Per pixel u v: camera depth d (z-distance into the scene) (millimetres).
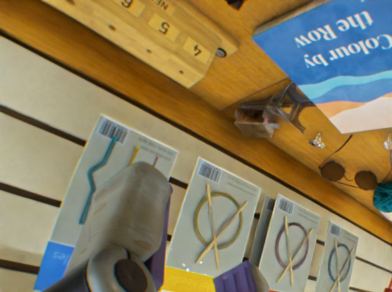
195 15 268
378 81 319
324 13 241
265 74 367
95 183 272
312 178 659
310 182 654
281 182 603
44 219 296
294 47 291
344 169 622
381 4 220
